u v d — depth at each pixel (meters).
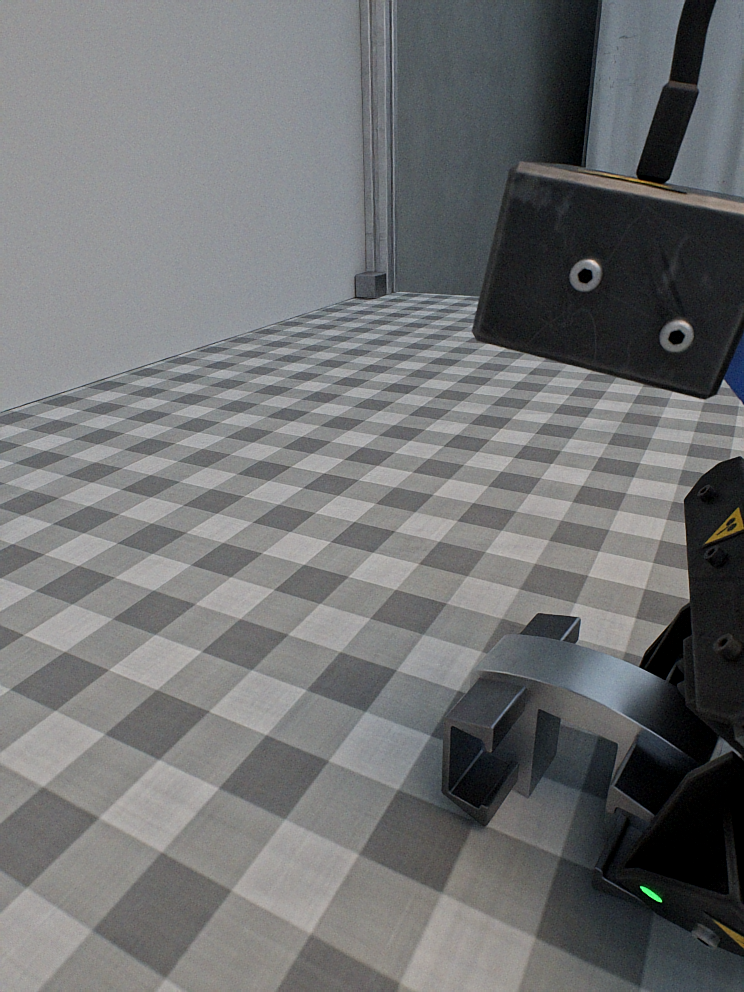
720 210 0.110
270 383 0.661
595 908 0.187
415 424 0.545
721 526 0.176
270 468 0.471
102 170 0.641
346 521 0.397
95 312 0.664
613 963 0.174
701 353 0.119
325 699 0.263
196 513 0.411
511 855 0.202
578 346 0.126
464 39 1.477
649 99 1.776
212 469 0.471
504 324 0.130
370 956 0.177
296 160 0.896
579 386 0.627
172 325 0.757
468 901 0.189
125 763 0.237
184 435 0.534
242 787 0.227
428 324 0.893
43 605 0.326
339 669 0.279
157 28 0.666
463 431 0.527
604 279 0.120
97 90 0.621
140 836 0.211
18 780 0.231
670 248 0.114
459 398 0.603
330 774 0.231
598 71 1.805
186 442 0.520
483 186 1.732
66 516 0.411
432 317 0.935
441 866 0.199
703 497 0.196
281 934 0.183
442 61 1.407
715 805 0.153
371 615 0.312
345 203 1.019
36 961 0.178
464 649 0.289
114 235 0.667
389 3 0.958
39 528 0.398
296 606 0.320
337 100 0.951
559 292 0.124
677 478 0.440
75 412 0.593
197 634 0.303
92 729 0.252
